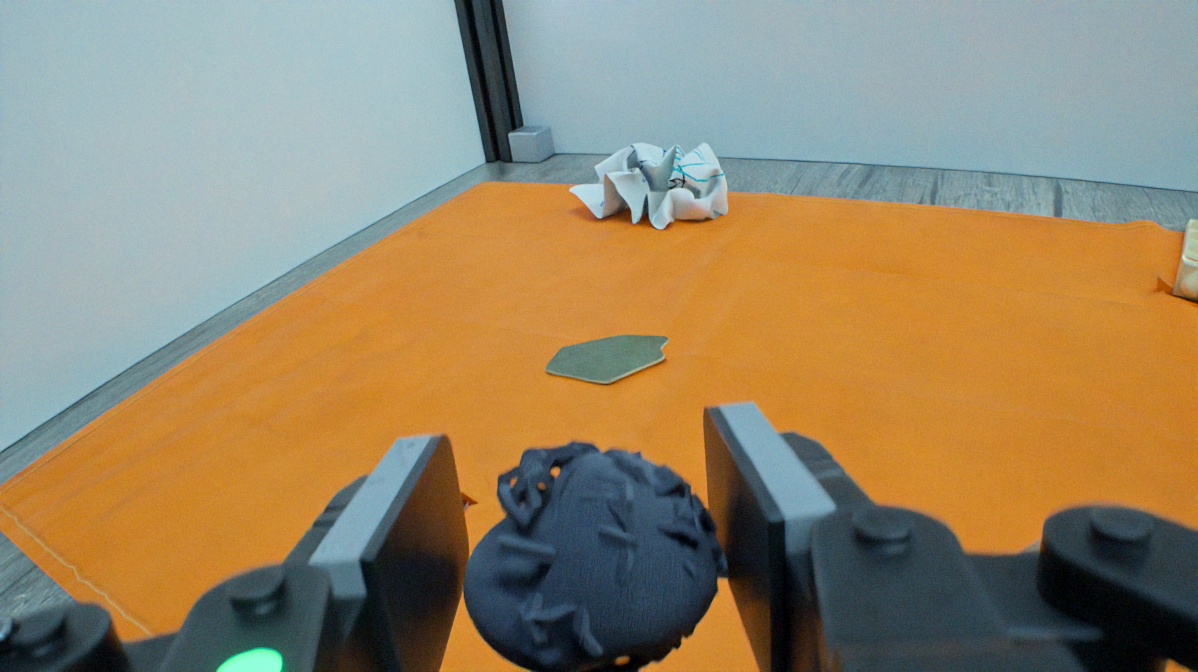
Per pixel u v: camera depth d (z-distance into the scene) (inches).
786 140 27.07
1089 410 12.29
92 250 17.45
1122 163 21.54
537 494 3.21
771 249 20.22
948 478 11.40
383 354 17.63
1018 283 16.78
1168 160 20.70
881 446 12.35
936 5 21.95
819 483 2.99
